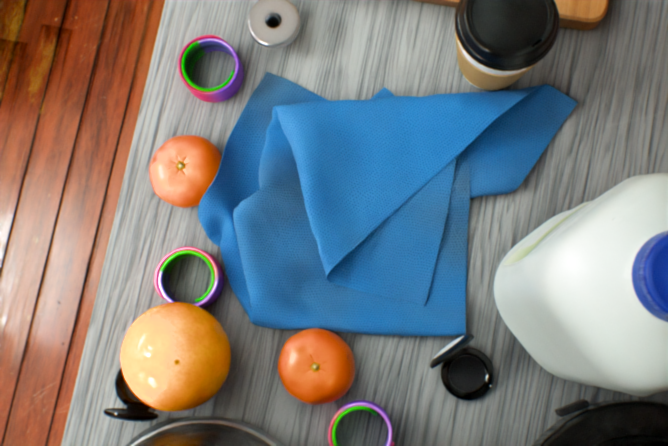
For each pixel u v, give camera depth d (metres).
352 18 0.681
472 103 0.647
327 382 0.611
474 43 0.567
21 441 1.541
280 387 0.648
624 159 0.660
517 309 0.573
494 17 0.569
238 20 0.684
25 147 1.607
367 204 0.647
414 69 0.674
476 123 0.644
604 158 0.660
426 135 0.653
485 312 0.649
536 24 0.566
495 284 0.625
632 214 0.444
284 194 0.636
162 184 0.634
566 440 0.605
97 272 1.574
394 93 0.673
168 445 0.518
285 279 0.644
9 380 1.555
